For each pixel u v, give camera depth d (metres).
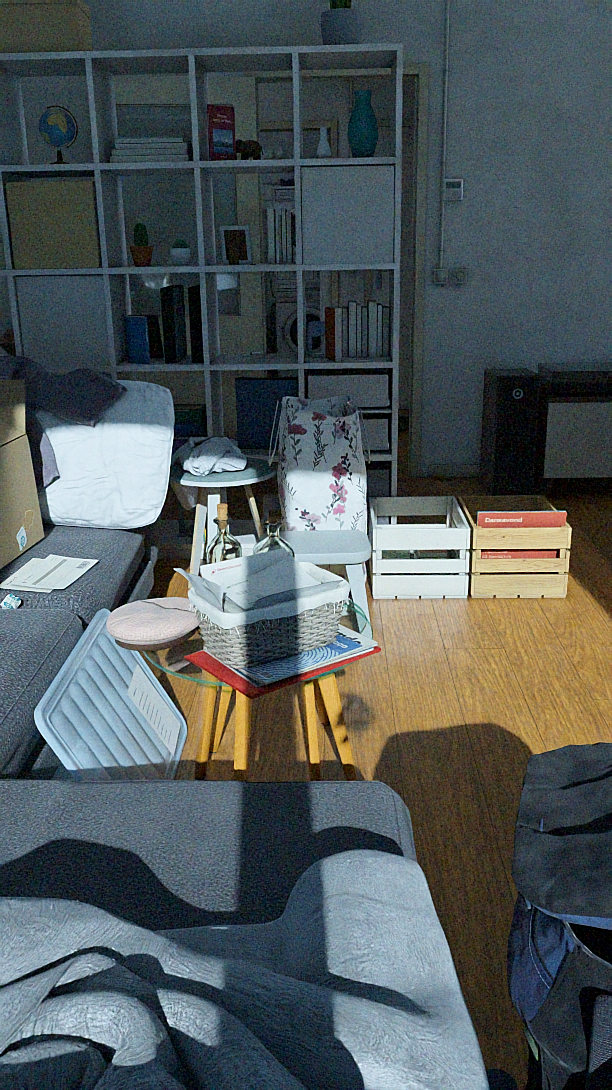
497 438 4.612
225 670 1.799
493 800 2.169
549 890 0.858
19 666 1.938
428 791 2.209
